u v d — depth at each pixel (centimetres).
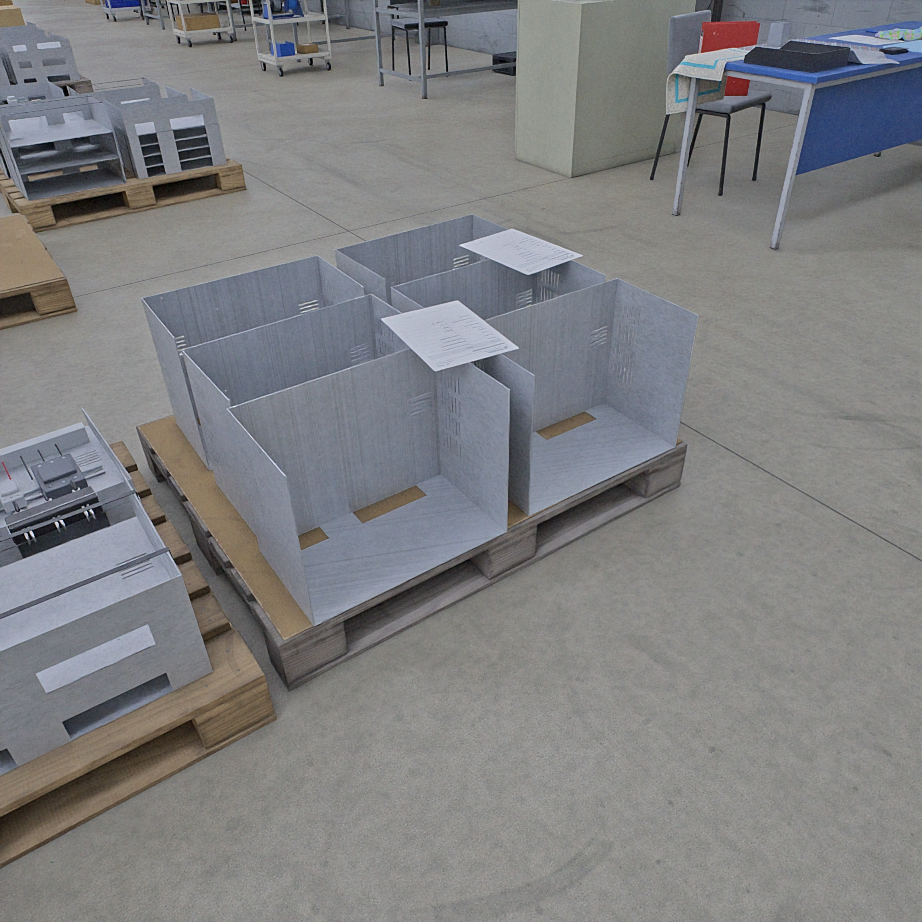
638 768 147.1
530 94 464.2
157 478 222.7
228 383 185.7
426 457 193.0
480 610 180.7
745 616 177.6
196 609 163.1
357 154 513.6
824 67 325.9
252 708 151.6
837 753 148.8
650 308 196.7
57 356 288.2
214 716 146.7
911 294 318.0
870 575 187.5
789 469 222.7
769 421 243.2
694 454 229.6
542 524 201.8
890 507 208.1
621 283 202.4
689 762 147.9
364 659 169.6
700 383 263.1
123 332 303.5
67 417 253.3
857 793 142.1
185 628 140.5
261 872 132.6
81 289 338.9
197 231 397.0
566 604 181.7
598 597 183.3
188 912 127.5
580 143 452.4
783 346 283.5
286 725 156.3
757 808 140.2
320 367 199.3
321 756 150.5
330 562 173.0
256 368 188.3
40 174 436.8
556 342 201.8
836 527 201.9
